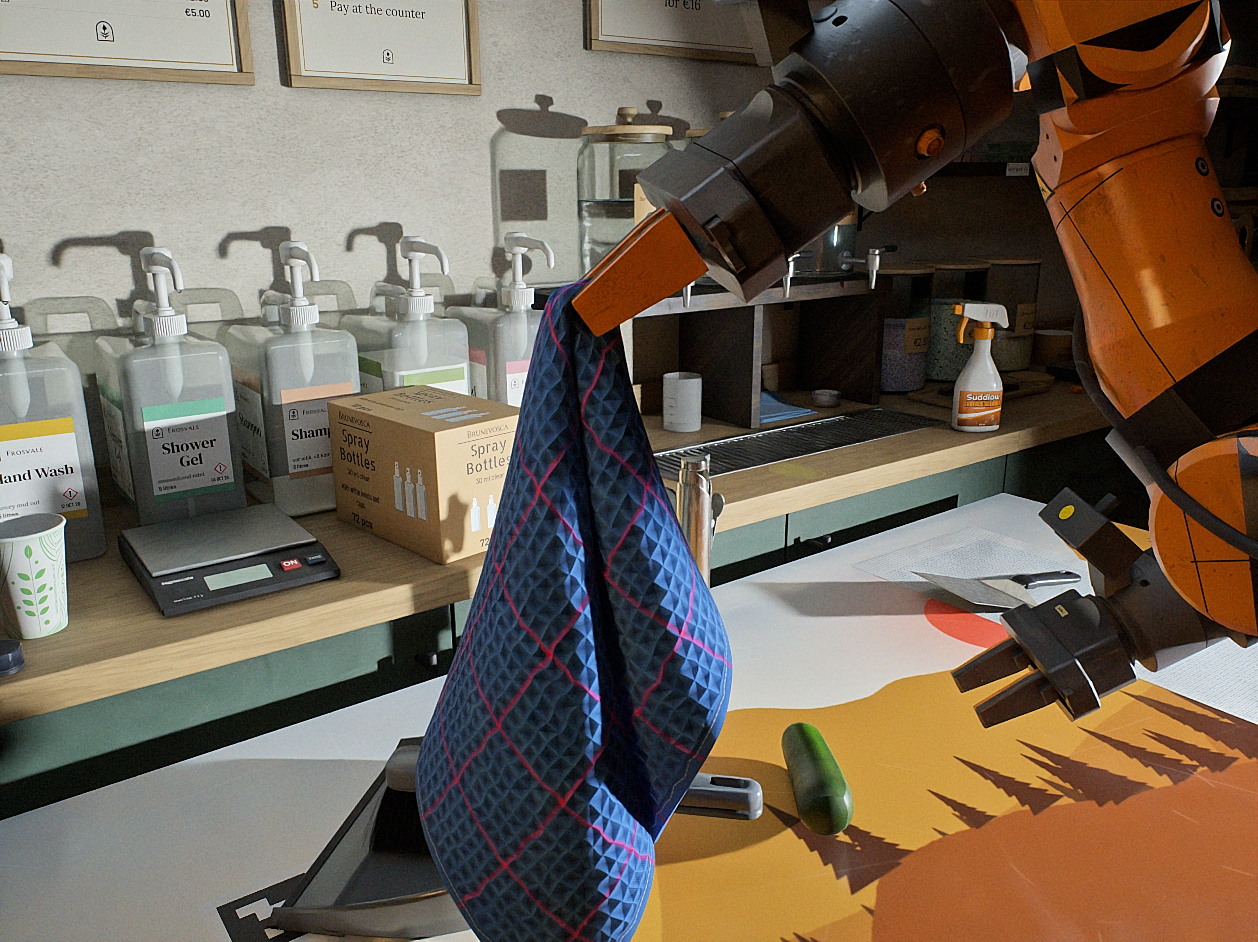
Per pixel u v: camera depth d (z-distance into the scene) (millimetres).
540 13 1618
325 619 1067
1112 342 427
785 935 708
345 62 1448
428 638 1171
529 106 1643
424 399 1297
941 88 414
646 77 1763
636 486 467
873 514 1610
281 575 1105
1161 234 409
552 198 1706
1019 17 422
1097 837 811
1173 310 407
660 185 446
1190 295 405
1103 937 704
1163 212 409
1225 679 1062
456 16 1529
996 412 1753
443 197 1590
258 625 1025
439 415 1208
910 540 1473
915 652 1127
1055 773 898
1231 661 1101
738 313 1766
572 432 462
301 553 1146
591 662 463
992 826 825
